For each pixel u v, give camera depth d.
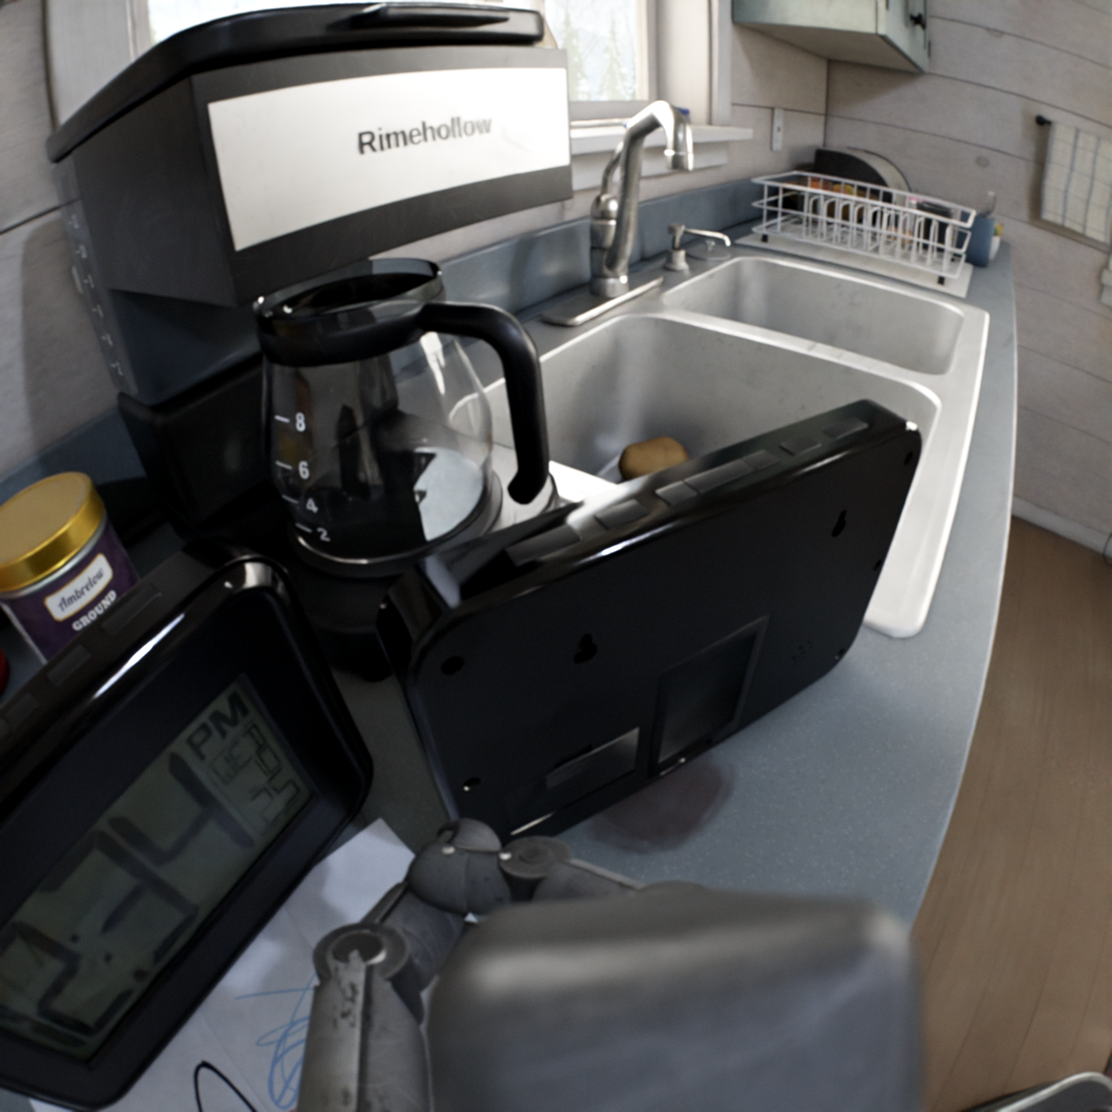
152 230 0.203
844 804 0.271
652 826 0.273
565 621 0.183
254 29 0.144
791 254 1.052
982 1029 0.744
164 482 0.385
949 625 0.353
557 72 0.259
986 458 0.501
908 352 0.938
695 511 0.189
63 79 0.270
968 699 0.309
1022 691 1.328
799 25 0.892
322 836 0.254
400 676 0.167
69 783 0.136
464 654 0.169
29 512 0.296
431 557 0.177
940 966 0.868
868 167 1.293
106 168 0.204
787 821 0.268
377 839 0.270
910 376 0.629
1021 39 1.023
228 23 0.137
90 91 0.294
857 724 0.306
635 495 0.196
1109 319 1.334
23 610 0.279
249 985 0.210
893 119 1.446
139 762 0.159
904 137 1.460
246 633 0.191
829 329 1.008
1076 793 1.079
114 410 0.433
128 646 0.152
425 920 0.120
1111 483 1.574
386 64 0.190
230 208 0.172
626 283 0.800
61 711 0.134
